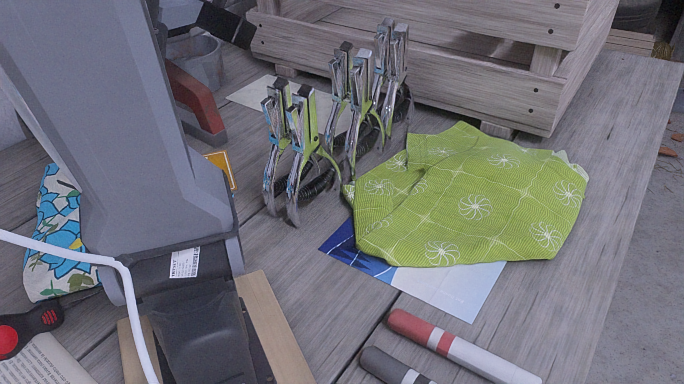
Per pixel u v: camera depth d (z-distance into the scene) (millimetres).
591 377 1303
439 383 386
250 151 647
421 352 408
